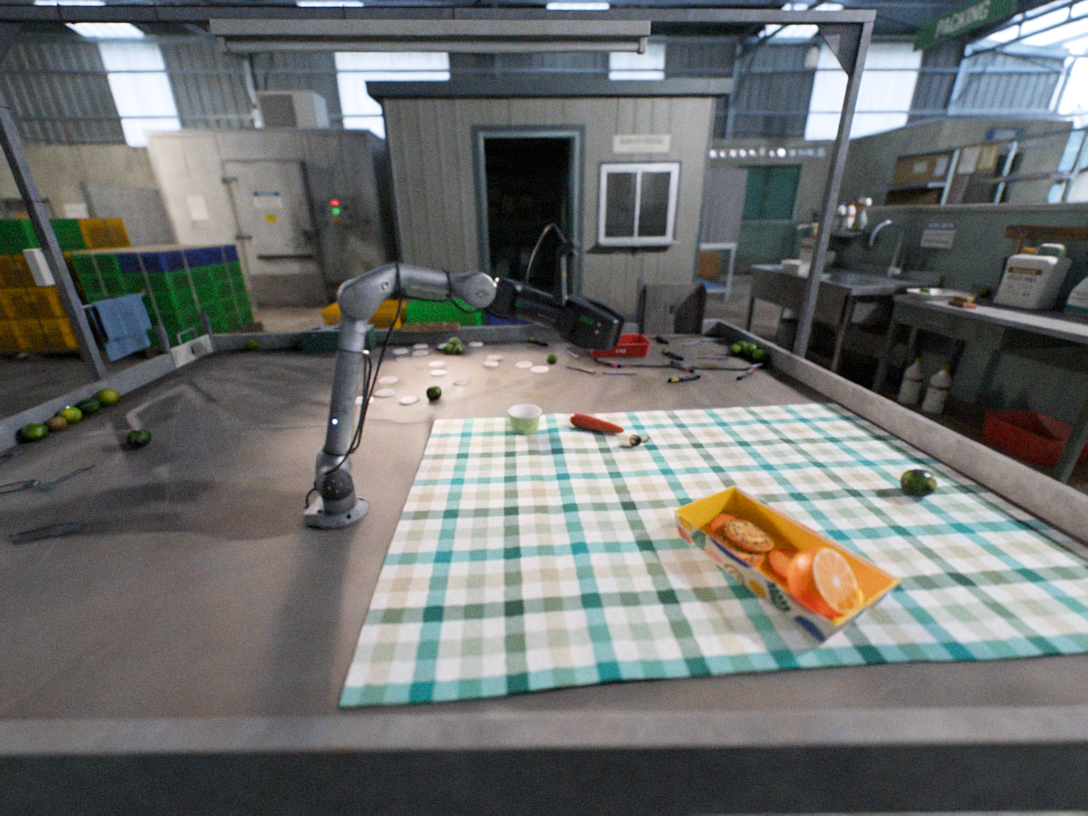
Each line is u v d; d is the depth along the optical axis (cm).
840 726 48.5
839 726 48.5
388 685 60.5
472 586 76.3
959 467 108.1
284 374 183.3
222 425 138.8
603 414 140.6
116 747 47.7
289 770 48.3
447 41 130.9
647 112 485.0
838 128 146.5
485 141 773.3
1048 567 78.1
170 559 84.3
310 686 61.0
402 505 98.8
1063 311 203.4
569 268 546.5
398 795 49.9
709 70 857.4
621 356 196.6
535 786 49.4
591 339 86.5
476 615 70.8
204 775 48.6
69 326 448.5
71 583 79.1
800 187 936.6
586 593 74.2
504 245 876.0
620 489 102.1
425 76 840.4
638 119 486.5
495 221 916.5
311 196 656.3
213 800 50.2
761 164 916.4
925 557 80.4
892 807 50.9
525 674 61.4
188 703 59.1
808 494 99.2
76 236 460.2
